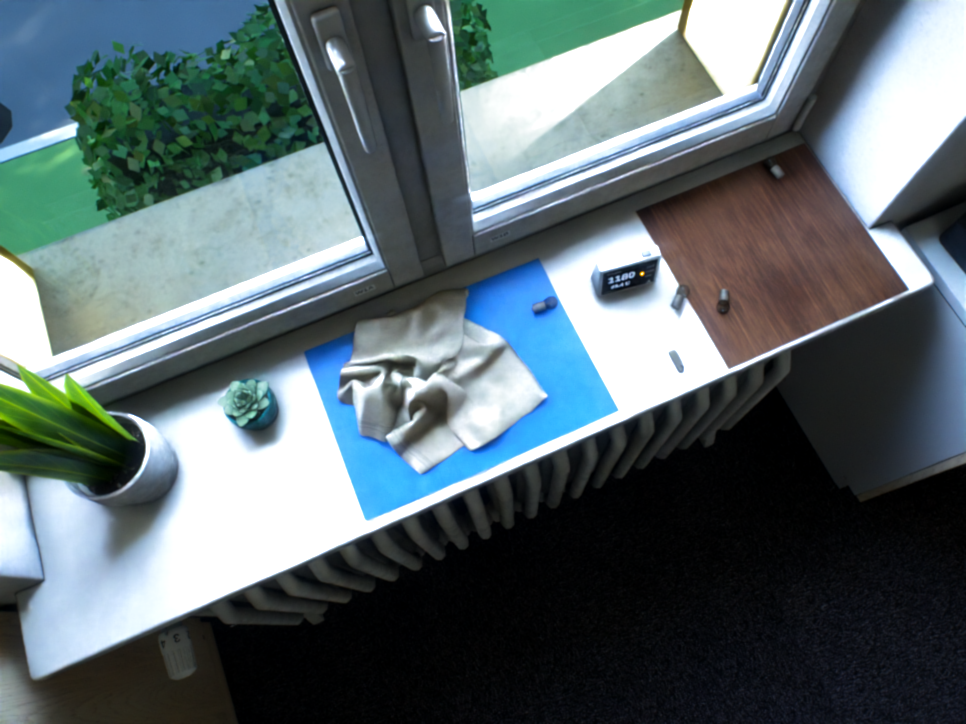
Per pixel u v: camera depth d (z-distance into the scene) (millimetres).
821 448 1958
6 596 1120
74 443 944
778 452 1997
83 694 1242
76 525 1149
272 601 1324
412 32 750
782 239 1295
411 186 1036
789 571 1886
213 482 1168
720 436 2017
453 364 1201
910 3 1034
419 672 1824
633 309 1256
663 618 1854
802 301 1252
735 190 1334
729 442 2011
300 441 1188
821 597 1862
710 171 1351
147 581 1116
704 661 1816
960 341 1316
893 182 1204
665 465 1992
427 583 1899
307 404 1210
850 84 1207
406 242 1120
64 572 1124
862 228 1299
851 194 1314
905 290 1254
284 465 1175
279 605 1364
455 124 921
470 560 1917
